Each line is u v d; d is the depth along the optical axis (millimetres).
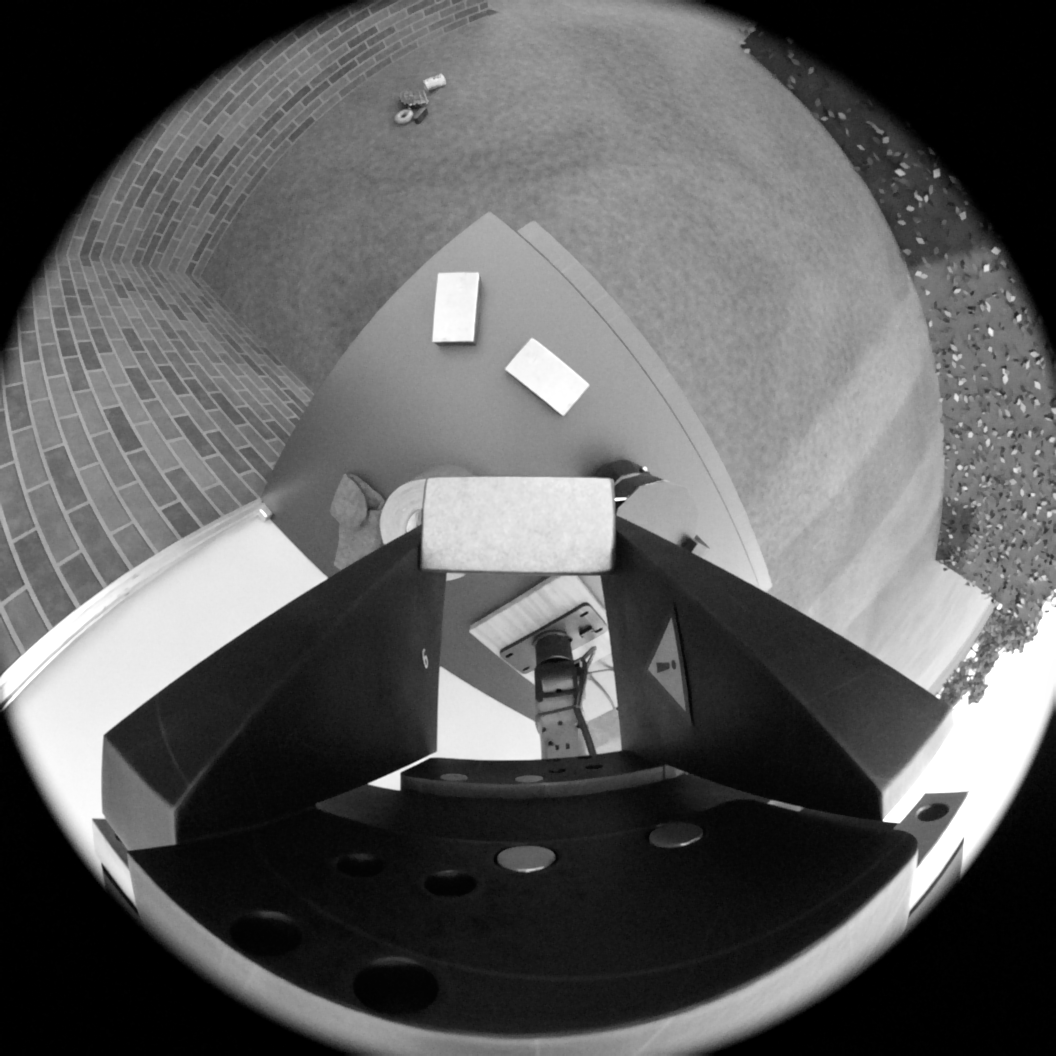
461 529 71
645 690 55
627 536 72
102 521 185
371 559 60
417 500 314
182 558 228
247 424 664
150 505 299
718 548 438
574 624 459
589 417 357
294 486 384
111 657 93
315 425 348
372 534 390
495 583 457
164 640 164
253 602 304
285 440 787
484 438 367
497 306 298
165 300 435
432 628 77
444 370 330
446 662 534
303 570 416
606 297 295
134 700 98
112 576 182
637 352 324
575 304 298
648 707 52
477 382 338
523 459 379
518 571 70
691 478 390
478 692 565
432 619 78
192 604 219
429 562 70
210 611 238
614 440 369
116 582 124
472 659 529
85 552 139
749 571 461
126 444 266
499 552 70
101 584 157
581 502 71
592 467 384
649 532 75
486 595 466
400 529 328
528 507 71
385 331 304
